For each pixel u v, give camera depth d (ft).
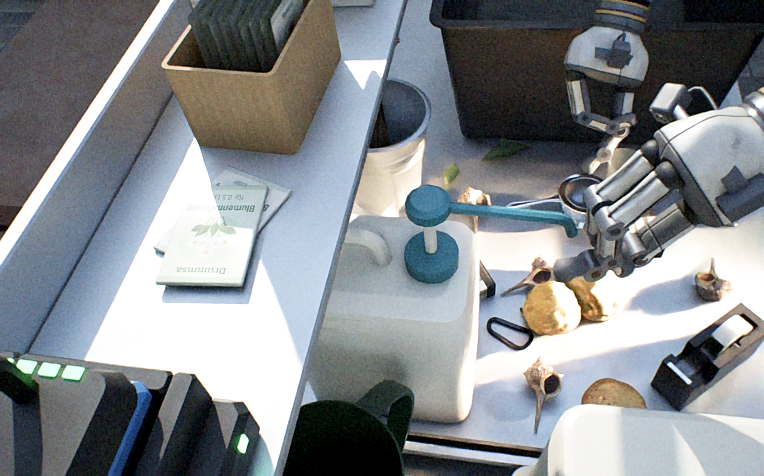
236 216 1.367
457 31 2.765
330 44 1.631
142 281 1.316
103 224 1.426
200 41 1.453
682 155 1.333
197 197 1.413
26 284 1.225
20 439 0.813
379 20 1.810
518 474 2.160
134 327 1.248
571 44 2.477
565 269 1.597
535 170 3.166
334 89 1.640
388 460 1.871
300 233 1.355
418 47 3.875
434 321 1.867
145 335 1.234
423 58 3.804
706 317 2.583
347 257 2.010
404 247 2.012
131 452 0.889
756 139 1.315
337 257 1.327
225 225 1.354
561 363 2.521
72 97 3.215
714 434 1.462
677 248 2.800
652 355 2.504
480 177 3.172
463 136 3.363
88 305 1.292
